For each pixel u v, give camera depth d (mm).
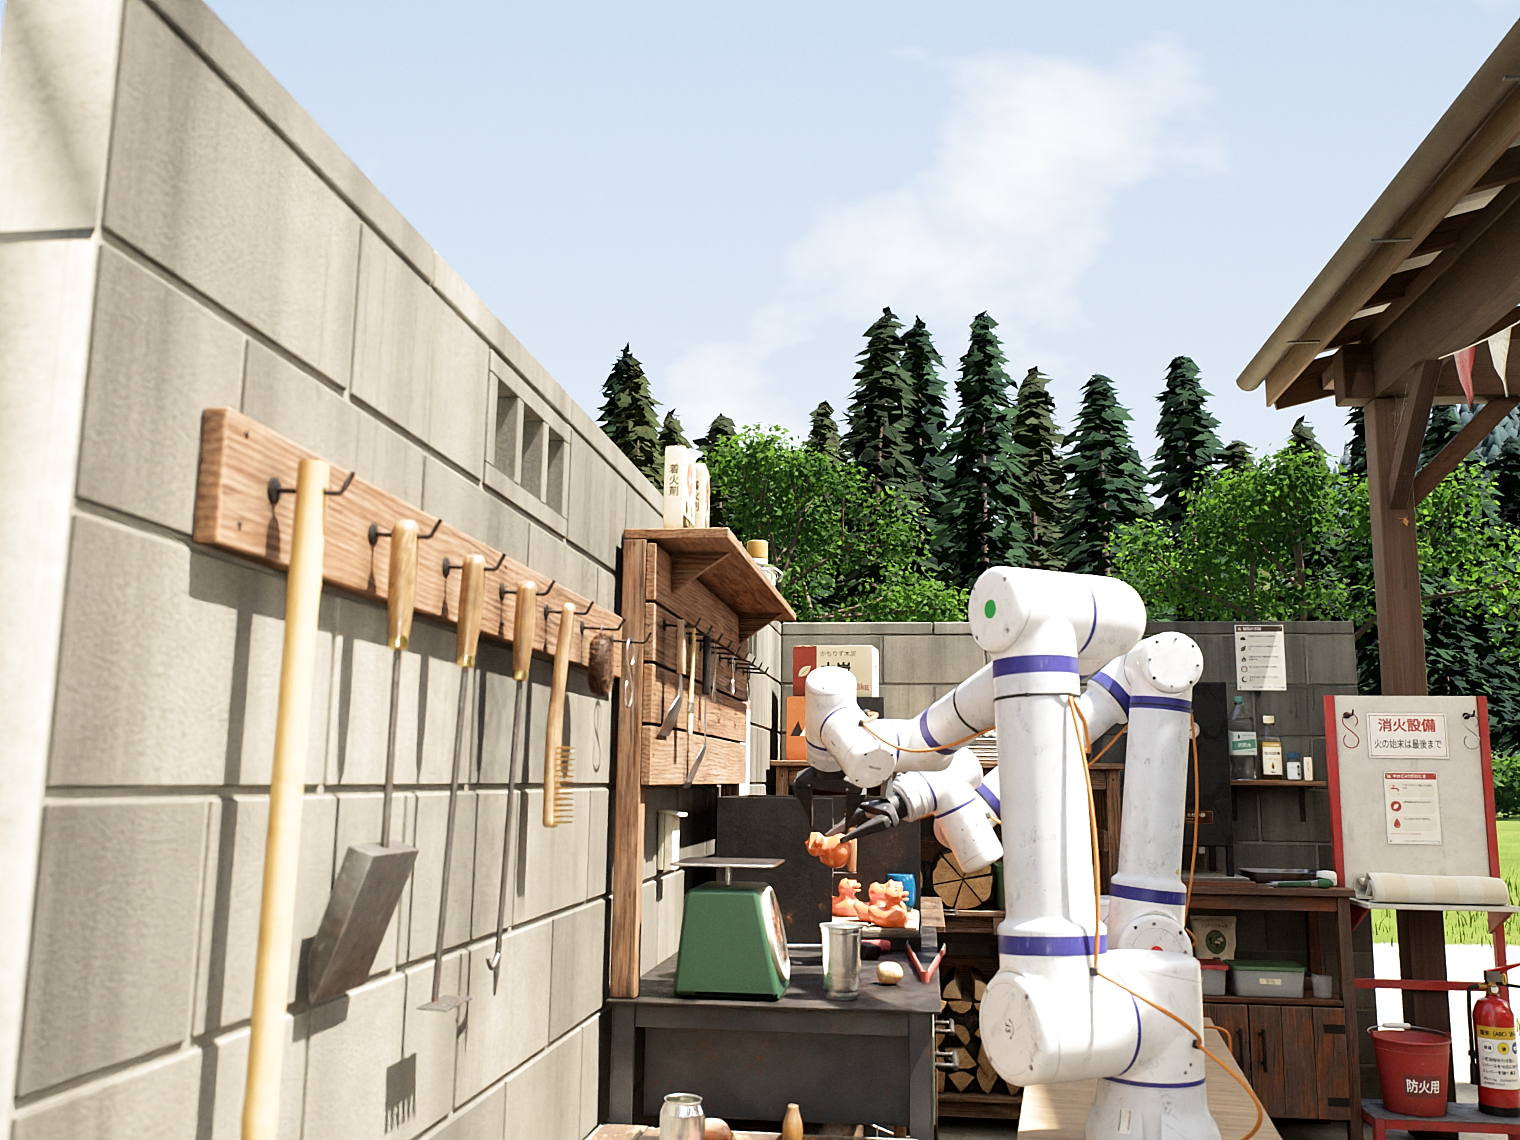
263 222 1128
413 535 1279
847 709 2484
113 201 919
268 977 1016
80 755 878
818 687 2500
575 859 2111
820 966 2686
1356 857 4505
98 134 919
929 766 2492
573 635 2025
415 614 1445
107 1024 904
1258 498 28788
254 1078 1004
